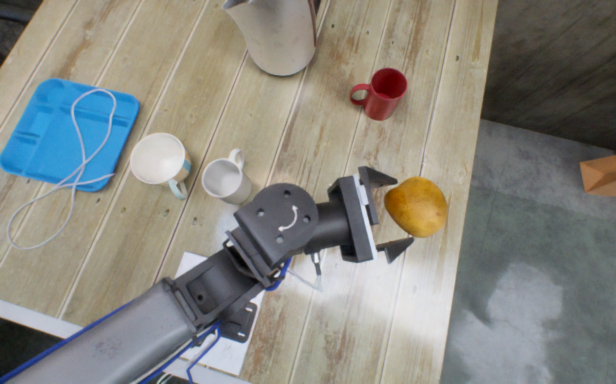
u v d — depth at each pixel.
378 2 0.752
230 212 0.614
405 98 0.682
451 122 0.666
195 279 0.260
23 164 0.640
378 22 0.736
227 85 0.691
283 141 0.655
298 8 0.527
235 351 0.534
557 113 1.316
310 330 0.556
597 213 1.387
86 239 0.601
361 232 0.301
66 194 0.625
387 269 0.584
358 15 0.742
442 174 0.634
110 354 0.211
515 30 0.977
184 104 0.679
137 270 0.585
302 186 0.628
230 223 0.608
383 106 0.600
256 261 0.267
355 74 0.698
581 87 1.135
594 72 1.052
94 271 0.585
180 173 0.561
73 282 0.579
